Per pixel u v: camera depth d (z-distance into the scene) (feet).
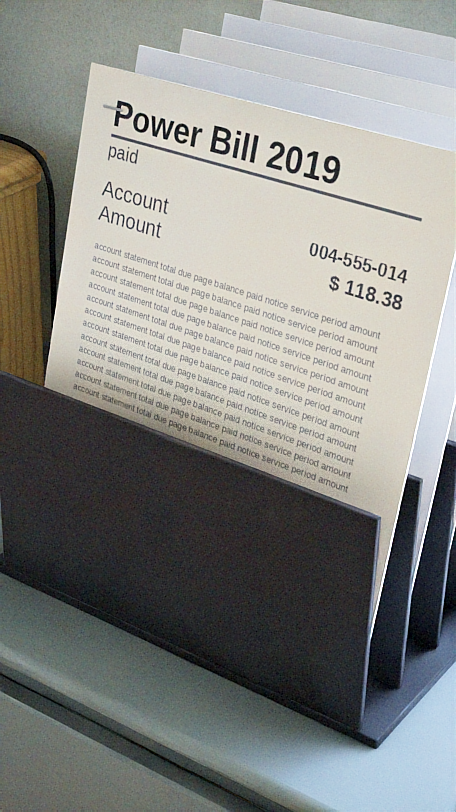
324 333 2.378
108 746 2.578
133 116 2.511
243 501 2.385
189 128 2.456
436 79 2.611
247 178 2.411
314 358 2.395
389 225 2.288
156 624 2.625
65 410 2.540
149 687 2.556
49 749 2.666
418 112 2.369
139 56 2.637
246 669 2.538
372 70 2.673
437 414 2.432
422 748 2.443
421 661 2.601
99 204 2.577
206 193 2.457
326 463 2.413
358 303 2.337
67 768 2.657
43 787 2.724
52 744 2.655
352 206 2.317
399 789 2.362
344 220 2.328
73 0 4.832
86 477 2.577
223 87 2.554
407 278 2.286
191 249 2.490
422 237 2.262
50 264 5.032
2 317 5.076
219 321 2.482
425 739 2.461
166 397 2.563
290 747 2.438
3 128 5.236
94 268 2.604
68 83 4.984
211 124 2.432
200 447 2.406
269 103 2.511
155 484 2.486
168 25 4.657
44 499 2.665
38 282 5.179
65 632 2.678
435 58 2.606
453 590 2.721
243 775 2.395
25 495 2.691
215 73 2.558
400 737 2.464
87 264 2.611
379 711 2.488
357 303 2.338
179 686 2.560
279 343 2.426
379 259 2.306
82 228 2.605
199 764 2.519
